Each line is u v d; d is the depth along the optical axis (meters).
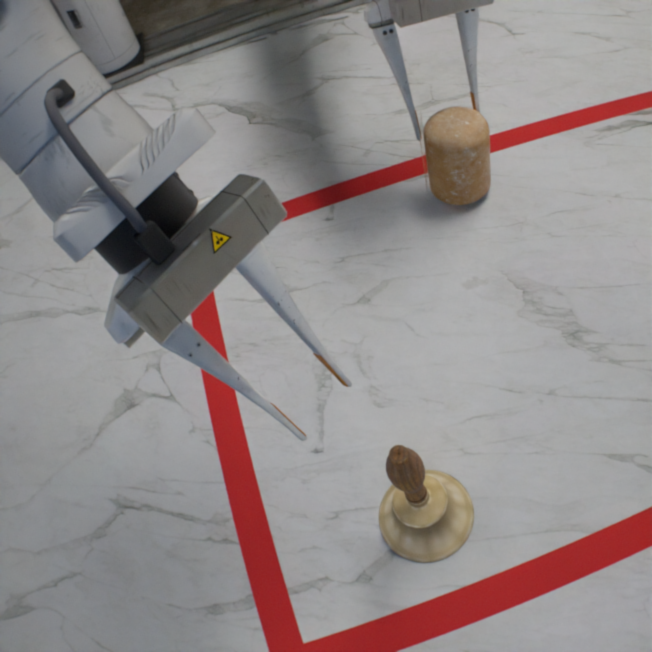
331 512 0.529
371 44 0.884
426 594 0.486
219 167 0.771
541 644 0.457
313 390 0.592
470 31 0.583
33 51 0.246
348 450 0.558
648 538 0.492
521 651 0.455
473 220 0.685
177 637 0.477
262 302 0.652
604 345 0.591
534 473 0.532
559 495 0.520
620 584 0.475
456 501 0.503
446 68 0.836
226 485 0.548
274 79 0.861
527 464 0.537
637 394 0.561
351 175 0.739
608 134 0.741
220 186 0.752
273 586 0.497
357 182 0.731
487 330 0.610
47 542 0.527
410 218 0.694
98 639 0.477
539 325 0.608
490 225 0.679
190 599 0.495
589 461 0.533
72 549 0.523
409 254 0.668
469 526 0.507
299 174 0.748
